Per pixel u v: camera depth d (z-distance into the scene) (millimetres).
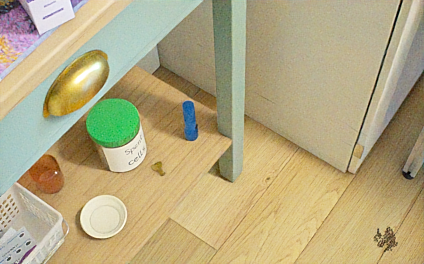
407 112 1433
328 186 1325
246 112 1430
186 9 758
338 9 972
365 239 1251
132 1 606
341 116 1191
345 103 1150
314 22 1035
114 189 1125
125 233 1073
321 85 1158
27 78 528
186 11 761
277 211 1295
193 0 757
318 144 1326
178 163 1153
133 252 1052
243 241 1257
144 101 1239
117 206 1093
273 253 1240
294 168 1354
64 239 1068
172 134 1191
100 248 1057
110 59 668
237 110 1110
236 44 944
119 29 651
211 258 1238
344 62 1062
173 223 1285
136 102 1238
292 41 1115
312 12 1019
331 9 983
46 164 1159
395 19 914
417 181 1325
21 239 1037
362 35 980
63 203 1110
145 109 1228
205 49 1338
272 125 1396
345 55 1046
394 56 970
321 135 1291
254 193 1321
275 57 1189
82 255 1050
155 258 1241
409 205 1292
